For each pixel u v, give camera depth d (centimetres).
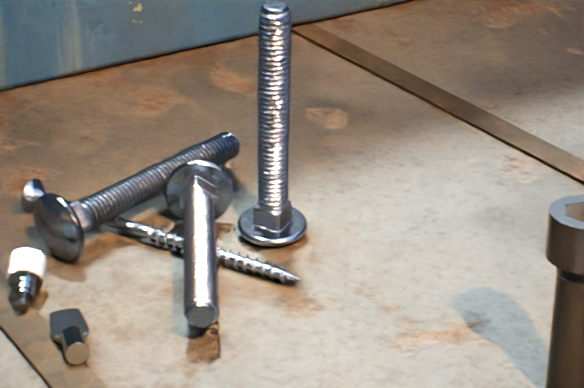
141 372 34.8
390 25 59.4
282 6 37.5
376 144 47.9
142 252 40.6
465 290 38.6
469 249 40.9
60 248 39.5
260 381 34.5
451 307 37.8
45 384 34.3
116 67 54.7
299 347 35.9
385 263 40.1
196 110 50.6
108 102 51.3
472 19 60.2
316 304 37.9
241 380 34.5
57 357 35.2
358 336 36.4
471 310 37.7
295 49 56.6
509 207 43.4
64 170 45.8
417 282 39.1
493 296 38.3
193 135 48.5
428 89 52.2
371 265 39.9
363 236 41.6
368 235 41.7
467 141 48.1
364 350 35.8
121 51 54.3
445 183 45.0
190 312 35.1
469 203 43.7
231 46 56.9
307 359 35.4
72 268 39.7
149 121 49.7
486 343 36.1
